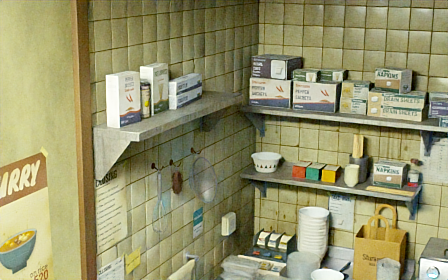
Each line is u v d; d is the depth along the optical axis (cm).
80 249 242.2
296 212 371.2
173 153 293.5
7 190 206.3
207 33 308.7
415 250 348.0
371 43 335.8
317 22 344.8
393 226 345.7
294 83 335.5
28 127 211.8
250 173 352.7
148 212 280.6
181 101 272.1
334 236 364.8
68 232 235.3
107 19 241.6
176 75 288.5
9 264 210.6
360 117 321.7
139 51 261.6
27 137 211.9
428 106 323.5
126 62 254.7
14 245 211.7
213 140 326.2
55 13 216.9
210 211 331.9
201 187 320.5
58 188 227.9
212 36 313.3
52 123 221.5
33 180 216.1
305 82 333.2
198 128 311.6
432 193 338.5
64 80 224.5
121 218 262.5
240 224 366.2
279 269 345.2
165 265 298.3
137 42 259.7
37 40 211.0
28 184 214.3
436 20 321.1
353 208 356.6
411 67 330.2
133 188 268.6
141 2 259.0
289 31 351.8
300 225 352.7
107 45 243.0
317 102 332.8
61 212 230.7
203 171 314.3
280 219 375.9
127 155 262.2
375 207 352.2
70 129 230.0
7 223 207.9
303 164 349.1
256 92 344.6
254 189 377.7
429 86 328.6
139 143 268.9
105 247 255.2
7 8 198.3
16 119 206.7
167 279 291.4
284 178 345.0
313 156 360.4
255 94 345.1
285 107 340.5
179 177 291.8
